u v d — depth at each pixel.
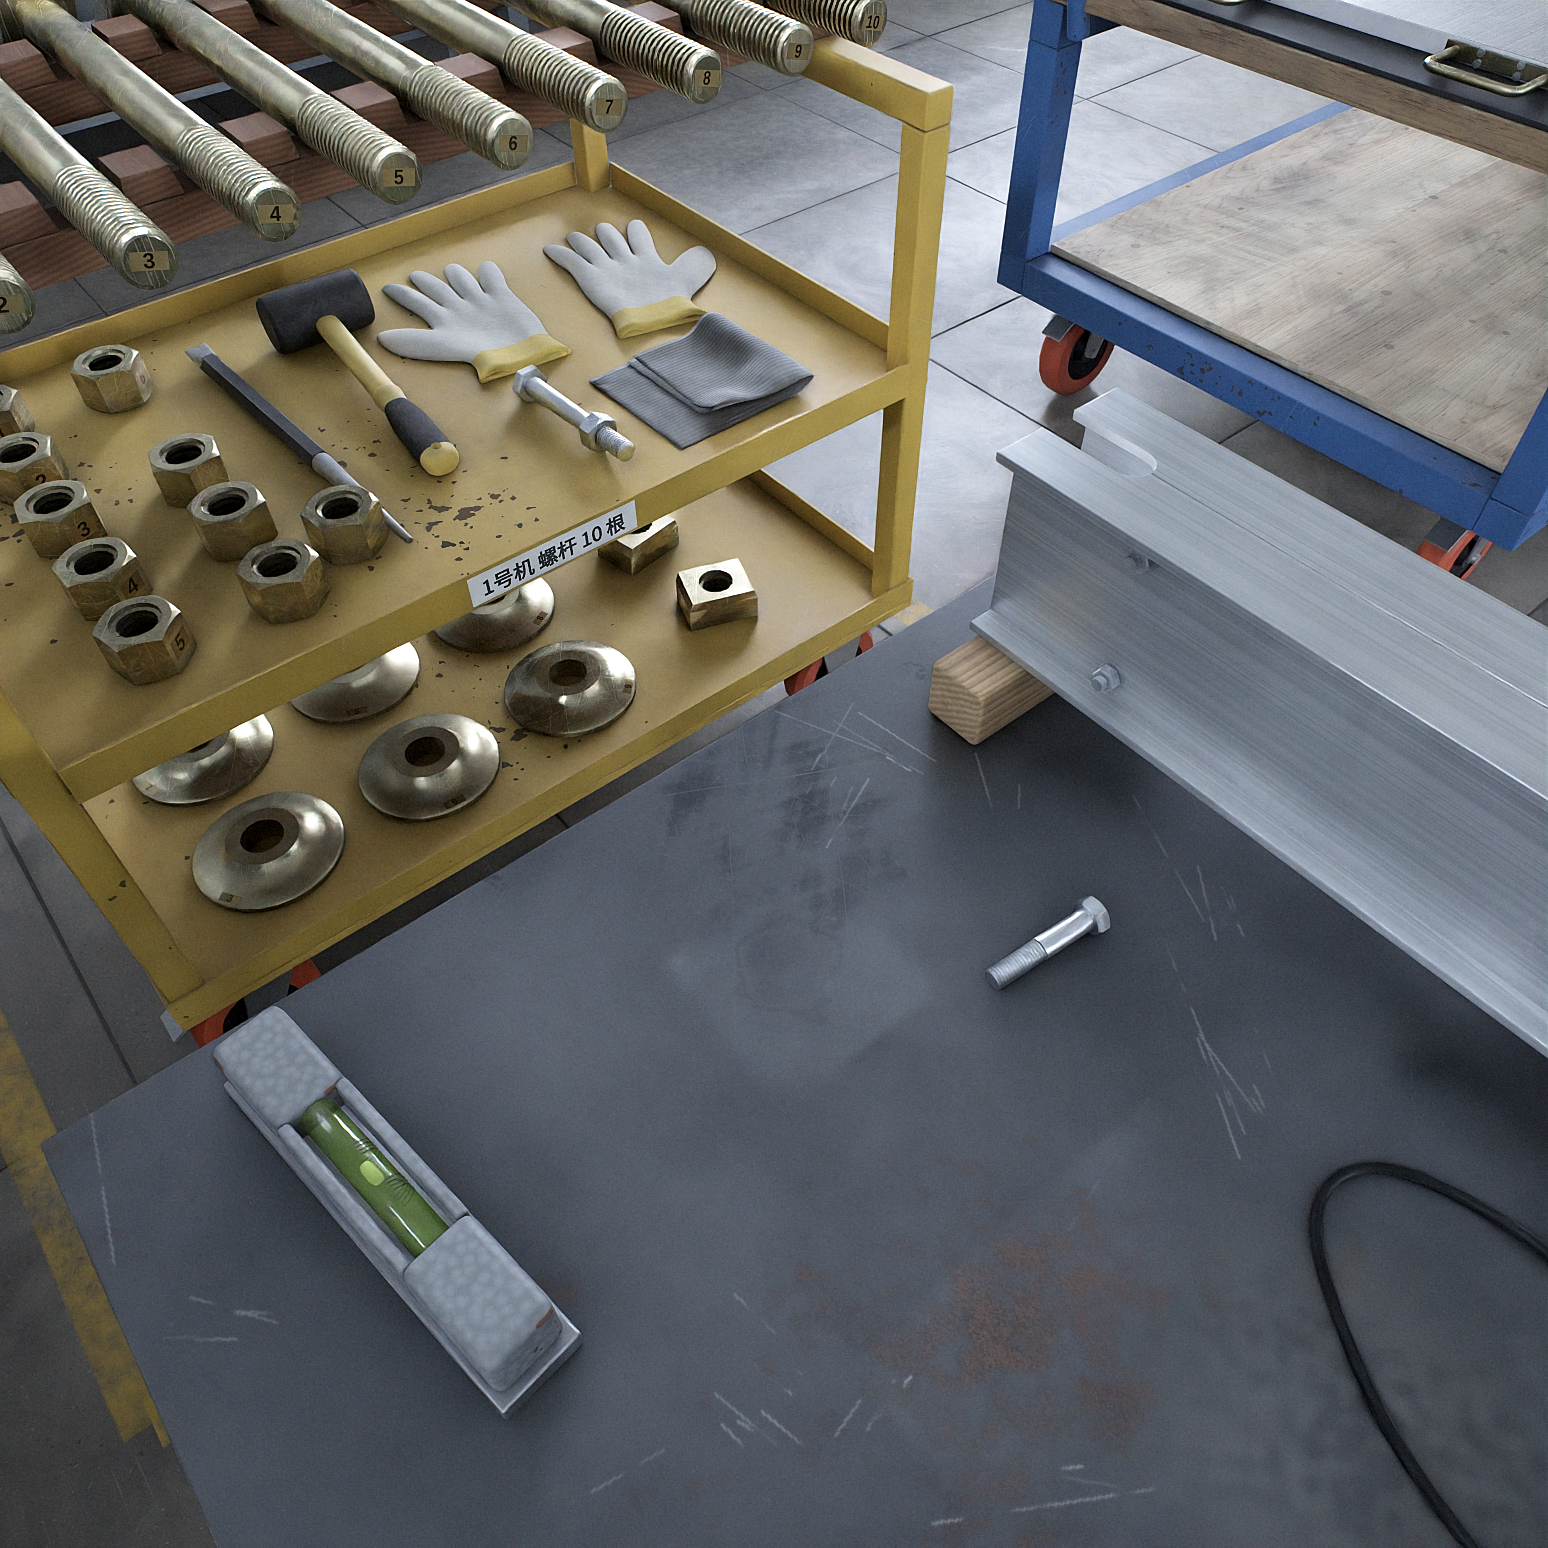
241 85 0.882
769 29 0.913
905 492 1.280
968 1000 0.594
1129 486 0.595
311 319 1.203
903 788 0.681
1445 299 1.672
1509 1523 0.450
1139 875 0.640
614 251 1.343
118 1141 0.552
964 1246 0.517
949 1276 0.509
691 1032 0.584
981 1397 0.479
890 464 1.256
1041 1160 0.541
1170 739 0.641
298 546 0.970
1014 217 1.752
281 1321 0.501
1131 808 0.670
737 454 1.078
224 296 1.288
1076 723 0.711
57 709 0.912
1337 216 1.833
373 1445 0.471
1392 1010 0.587
